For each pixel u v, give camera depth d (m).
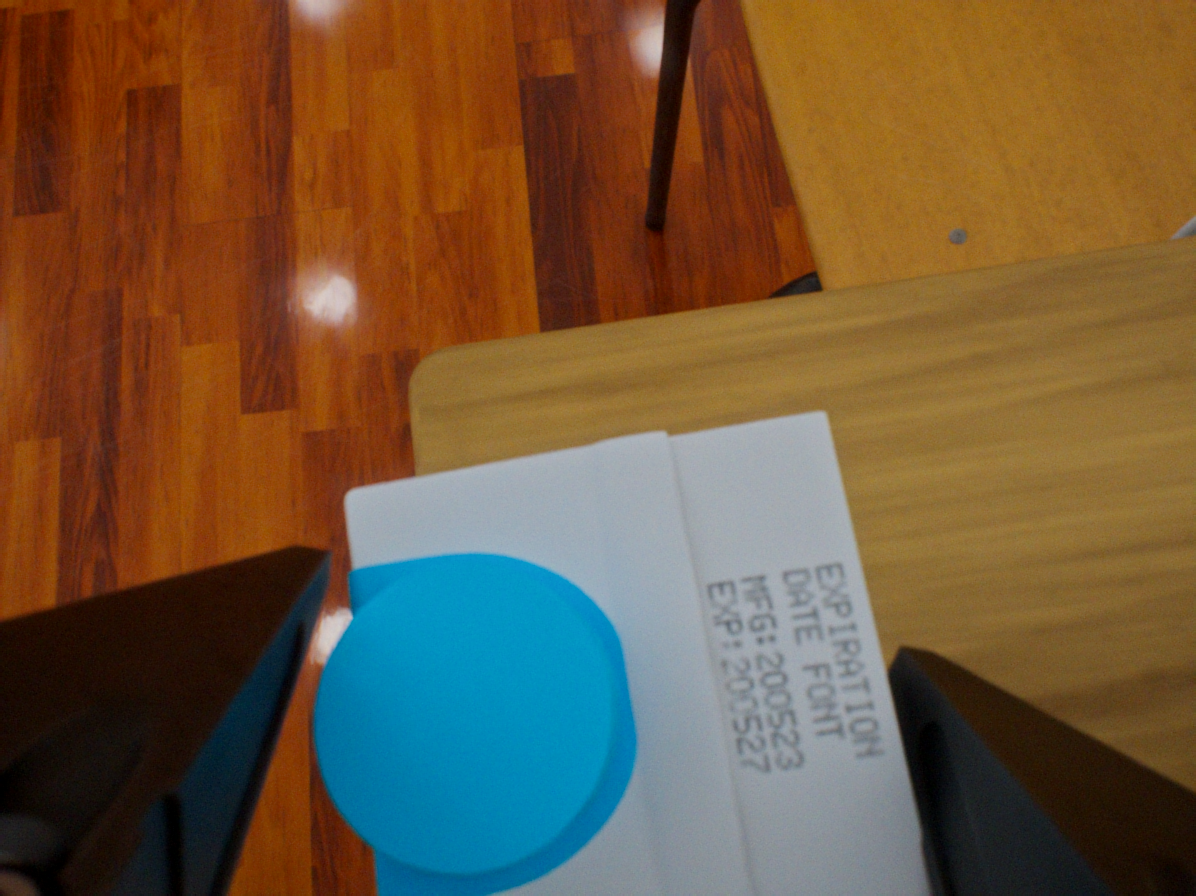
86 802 0.068
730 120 1.101
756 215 1.072
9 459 1.069
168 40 1.180
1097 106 0.585
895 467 0.252
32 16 1.202
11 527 1.051
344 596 1.007
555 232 1.085
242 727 0.084
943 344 0.259
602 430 0.260
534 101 1.125
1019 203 0.575
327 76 1.153
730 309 0.266
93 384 1.083
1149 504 0.245
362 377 1.062
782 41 0.611
